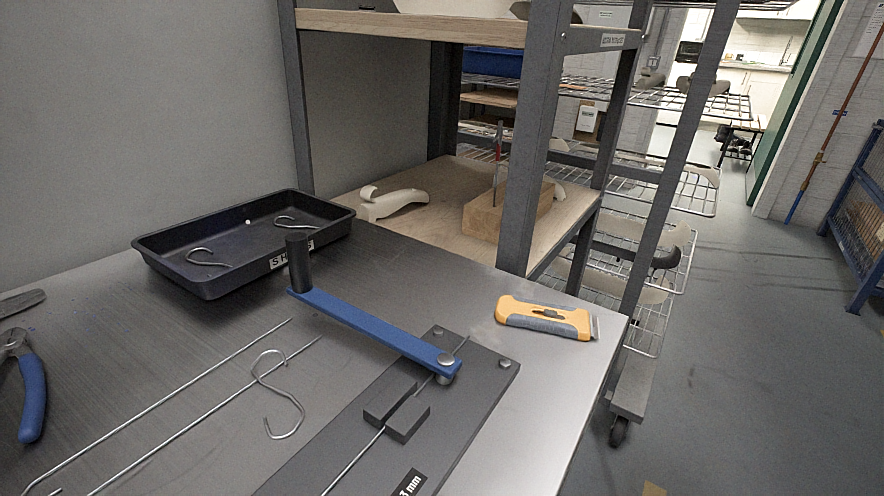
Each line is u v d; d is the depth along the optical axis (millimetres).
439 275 546
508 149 1197
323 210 662
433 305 488
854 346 1875
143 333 421
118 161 544
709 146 5130
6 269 483
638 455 1334
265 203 659
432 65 1047
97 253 556
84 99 496
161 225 614
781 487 1264
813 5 4992
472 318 471
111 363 384
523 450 328
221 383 370
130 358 391
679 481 1264
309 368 392
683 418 1472
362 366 398
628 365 1461
